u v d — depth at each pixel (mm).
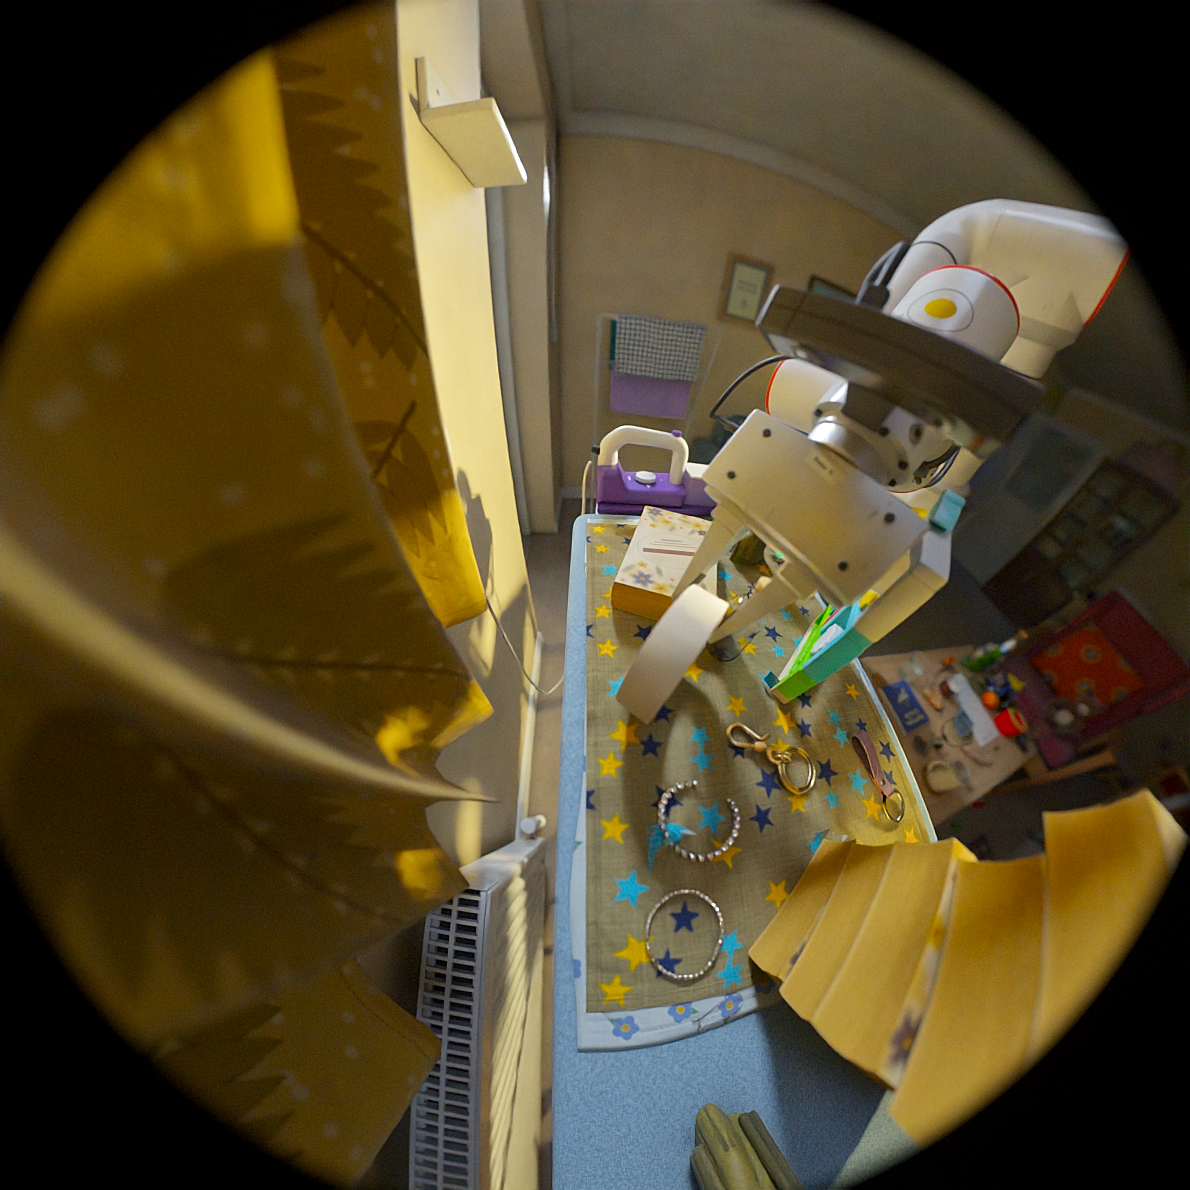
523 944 311
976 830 561
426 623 124
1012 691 541
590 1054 68
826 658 181
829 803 171
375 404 119
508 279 804
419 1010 116
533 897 429
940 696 617
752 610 176
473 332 342
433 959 156
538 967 402
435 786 108
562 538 1851
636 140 526
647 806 181
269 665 68
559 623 1377
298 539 66
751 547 349
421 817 154
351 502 72
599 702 238
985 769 444
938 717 593
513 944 267
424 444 149
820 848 146
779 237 810
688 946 114
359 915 55
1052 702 473
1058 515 957
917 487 178
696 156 560
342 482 67
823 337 78
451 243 213
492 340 425
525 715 937
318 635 85
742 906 129
